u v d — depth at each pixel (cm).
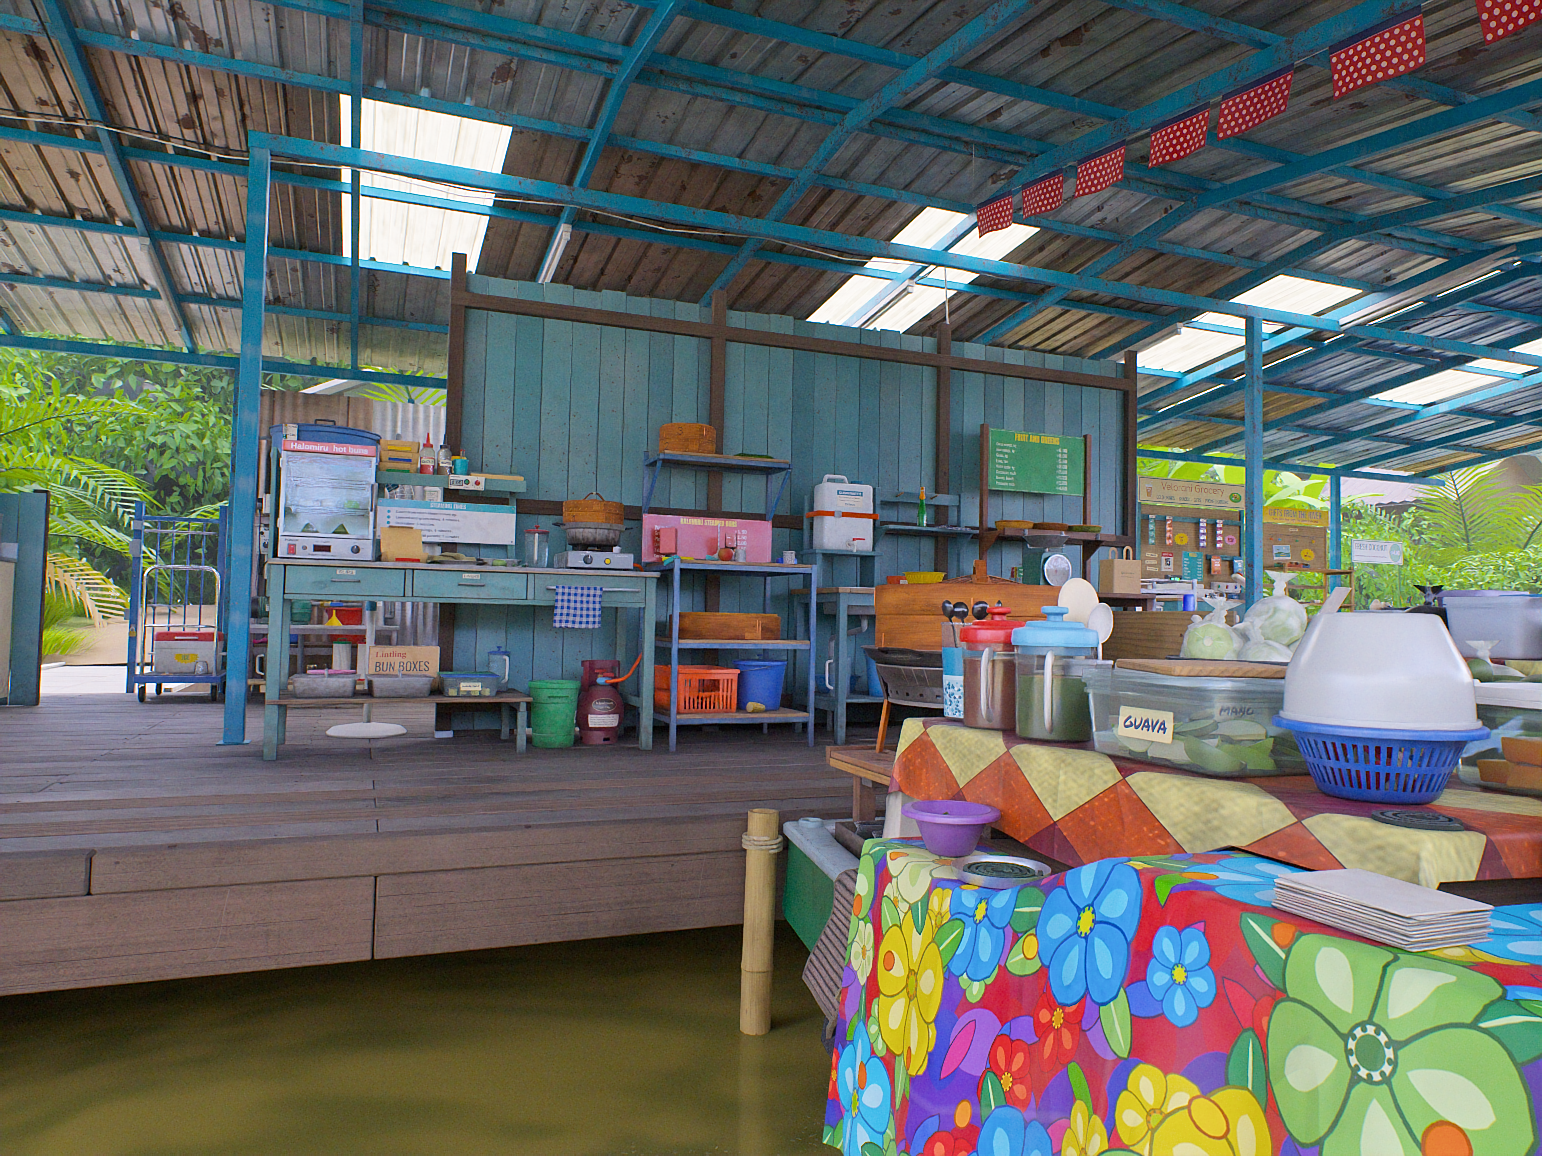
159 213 569.9
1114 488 659.4
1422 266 674.6
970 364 616.7
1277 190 569.6
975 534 613.9
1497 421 1014.3
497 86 465.9
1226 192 546.1
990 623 146.9
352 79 437.7
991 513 624.0
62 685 772.5
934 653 248.4
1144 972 80.8
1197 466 1840.7
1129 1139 78.4
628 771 401.9
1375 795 90.2
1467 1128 56.3
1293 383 905.9
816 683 546.7
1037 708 133.0
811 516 553.6
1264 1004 70.7
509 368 519.8
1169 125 376.7
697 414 556.4
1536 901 82.5
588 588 453.5
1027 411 636.4
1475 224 602.7
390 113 484.6
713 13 396.4
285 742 468.6
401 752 443.0
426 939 254.6
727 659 557.8
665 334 551.1
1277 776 106.2
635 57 418.7
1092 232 610.6
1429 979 60.3
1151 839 105.2
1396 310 749.9
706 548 535.0
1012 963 100.4
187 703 647.9
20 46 432.4
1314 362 854.1
